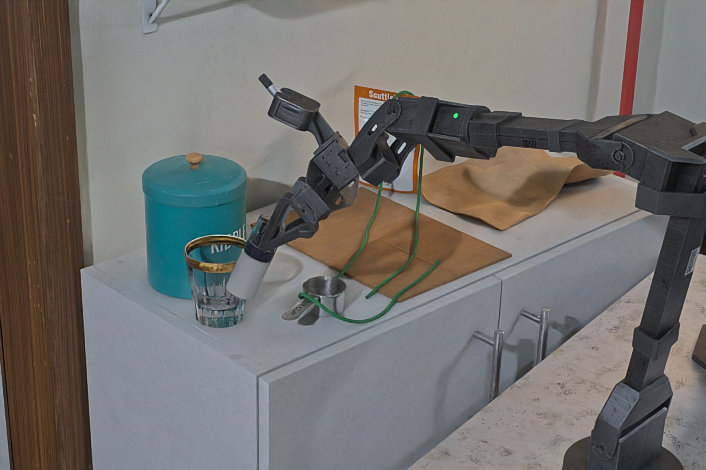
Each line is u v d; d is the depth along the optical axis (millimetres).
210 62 1908
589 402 1721
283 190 2085
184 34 1862
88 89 1784
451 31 2229
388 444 1787
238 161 2003
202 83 1910
